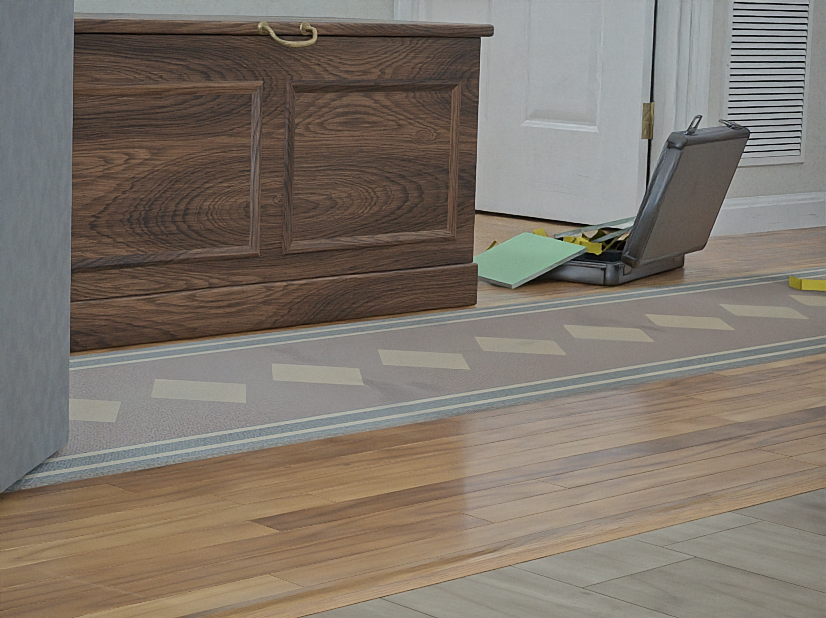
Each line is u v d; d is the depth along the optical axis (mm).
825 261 4568
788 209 5182
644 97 4915
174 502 2266
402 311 3639
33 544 2080
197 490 2323
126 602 1894
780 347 3390
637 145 4928
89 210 3154
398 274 3619
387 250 3604
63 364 2422
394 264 3620
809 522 2263
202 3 3834
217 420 2687
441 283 3697
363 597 1927
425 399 2867
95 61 3125
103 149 3157
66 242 2403
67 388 2444
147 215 3232
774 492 2383
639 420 2783
